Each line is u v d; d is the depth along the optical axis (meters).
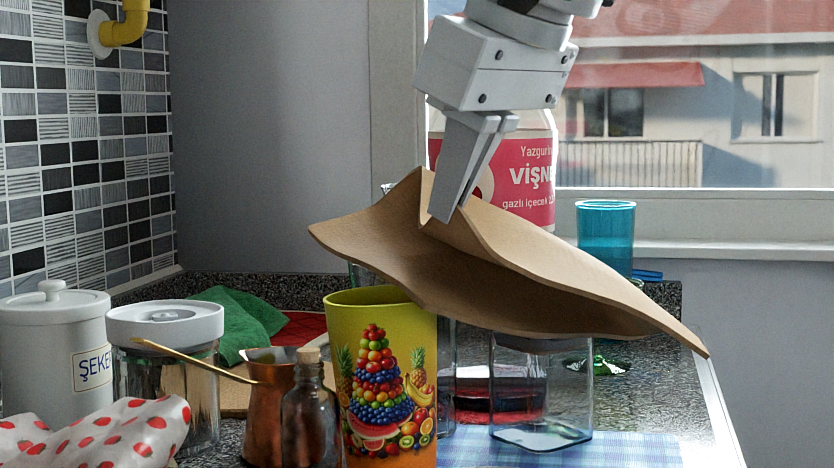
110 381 0.813
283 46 1.219
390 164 1.241
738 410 1.163
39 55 0.972
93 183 1.076
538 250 0.708
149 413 0.599
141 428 0.585
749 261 1.139
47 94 0.987
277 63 1.223
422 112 1.230
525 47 0.603
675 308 1.143
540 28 0.590
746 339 1.151
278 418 0.716
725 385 1.162
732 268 1.144
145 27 1.074
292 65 1.219
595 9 0.597
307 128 1.225
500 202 0.804
